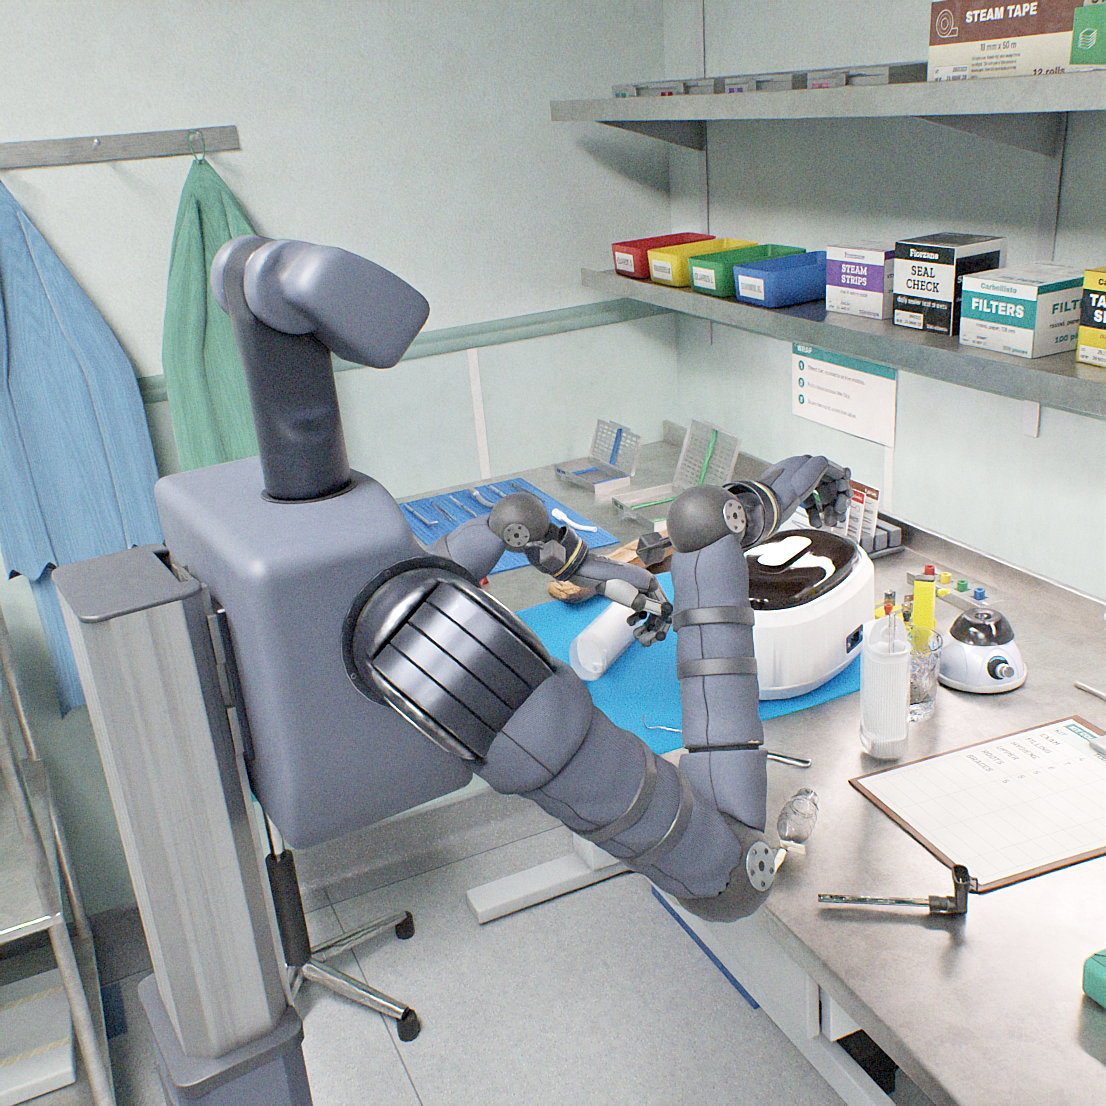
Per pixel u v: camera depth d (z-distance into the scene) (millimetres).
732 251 2207
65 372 2155
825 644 1564
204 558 973
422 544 2240
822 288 1997
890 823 1321
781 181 2240
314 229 2325
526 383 2611
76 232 2160
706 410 2677
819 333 1798
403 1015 2310
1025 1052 1020
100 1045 2187
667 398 2770
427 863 2828
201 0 2130
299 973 2380
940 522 2053
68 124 2105
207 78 2170
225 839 999
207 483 1054
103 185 2155
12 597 2311
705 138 2429
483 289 2503
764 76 1862
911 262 1716
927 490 2064
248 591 875
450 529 2291
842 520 1258
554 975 2446
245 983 1050
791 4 2108
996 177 1776
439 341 2492
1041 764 1398
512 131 2425
